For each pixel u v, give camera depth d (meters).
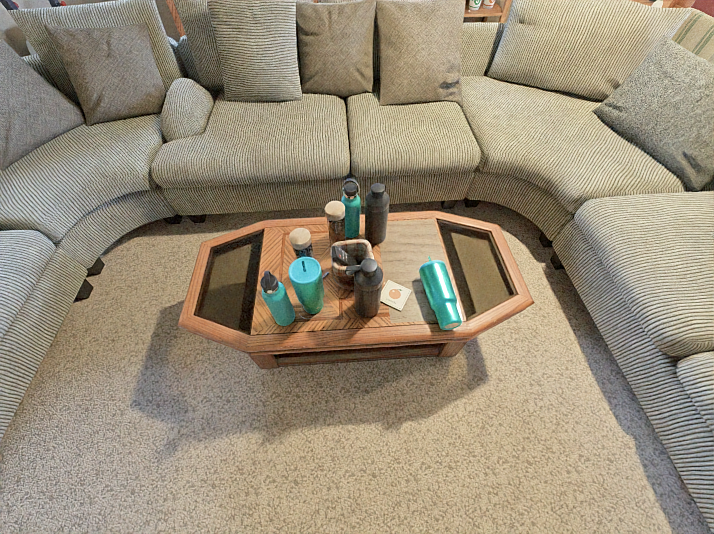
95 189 1.472
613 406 1.273
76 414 1.292
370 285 0.898
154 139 1.665
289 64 1.681
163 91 1.785
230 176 1.543
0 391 1.147
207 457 1.194
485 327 1.057
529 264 1.690
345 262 1.082
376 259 1.227
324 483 1.140
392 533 1.056
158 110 1.782
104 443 1.228
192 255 1.768
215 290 1.630
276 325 1.071
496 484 1.129
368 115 1.717
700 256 1.125
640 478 1.132
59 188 1.412
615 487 1.118
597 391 1.307
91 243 1.579
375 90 1.873
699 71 1.283
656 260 1.129
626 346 1.213
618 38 1.540
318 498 1.115
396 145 1.564
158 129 1.719
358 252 1.157
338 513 1.089
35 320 1.289
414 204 1.975
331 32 1.652
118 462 1.190
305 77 1.801
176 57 1.944
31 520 1.093
